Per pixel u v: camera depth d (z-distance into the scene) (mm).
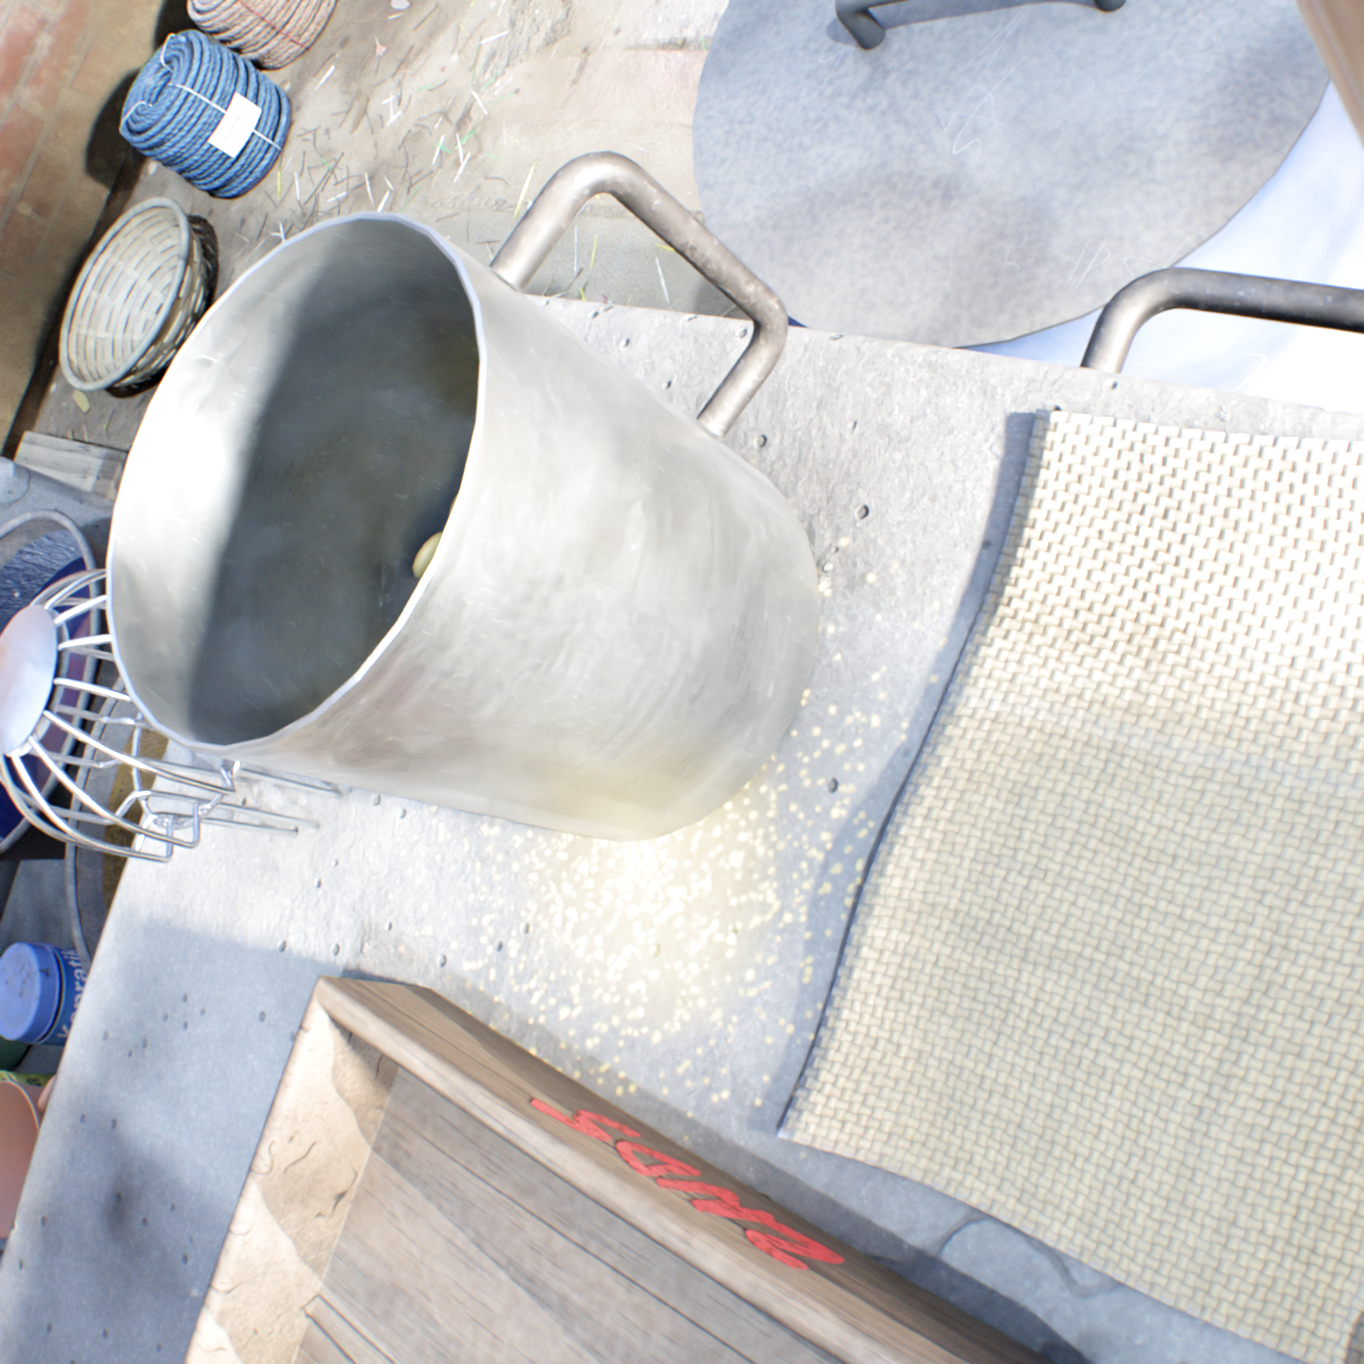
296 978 487
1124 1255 308
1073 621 358
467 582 286
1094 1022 328
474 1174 410
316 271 352
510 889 443
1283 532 332
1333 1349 277
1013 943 344
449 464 428
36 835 966
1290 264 557
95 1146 530
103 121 2532
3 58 2346
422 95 2069
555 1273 385
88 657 946
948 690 373
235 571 382
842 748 389
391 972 462
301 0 2245
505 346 295
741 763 390
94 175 2550
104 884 911
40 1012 1050
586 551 311
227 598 378
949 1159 338
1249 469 341
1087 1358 308
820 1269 323
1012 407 387
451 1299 403
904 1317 310
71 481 2218
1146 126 550
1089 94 568
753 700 378
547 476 299
